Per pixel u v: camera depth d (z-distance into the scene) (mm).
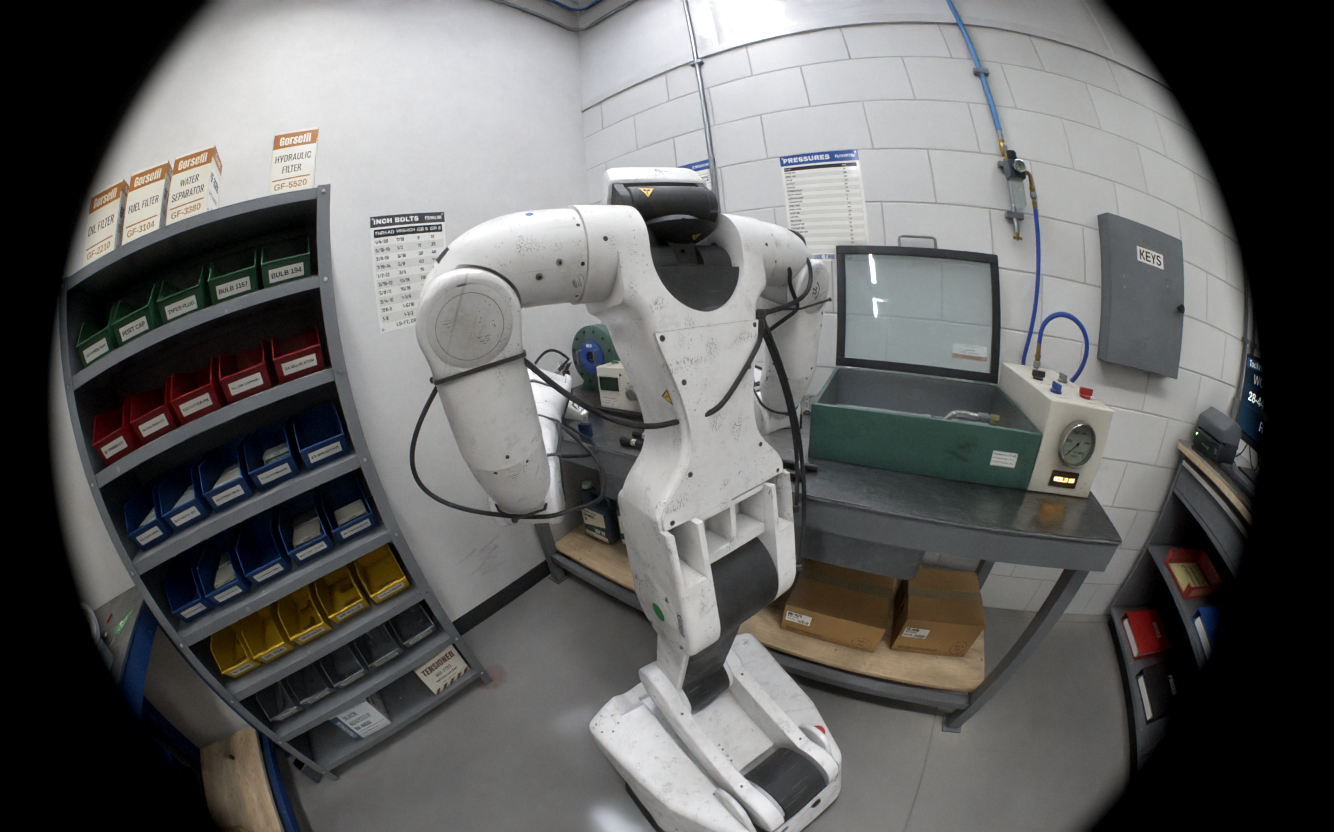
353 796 353
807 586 1068
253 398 447
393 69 646
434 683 858
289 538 588
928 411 927
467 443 306
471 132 1025
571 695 1017
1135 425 418
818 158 969
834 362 1203
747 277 381
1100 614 493
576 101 1390
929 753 513
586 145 1506
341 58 454
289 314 658
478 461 317
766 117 1004
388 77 649
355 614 696
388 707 736
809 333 509
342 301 814
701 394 363
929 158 733
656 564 391
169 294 222
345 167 681
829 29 684
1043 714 355
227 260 426
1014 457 499
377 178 794
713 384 370
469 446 308
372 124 694
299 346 695
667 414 381
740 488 409
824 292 498
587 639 1291
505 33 930
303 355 568
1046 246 569
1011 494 496
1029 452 471
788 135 992
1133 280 306
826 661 875
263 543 583
